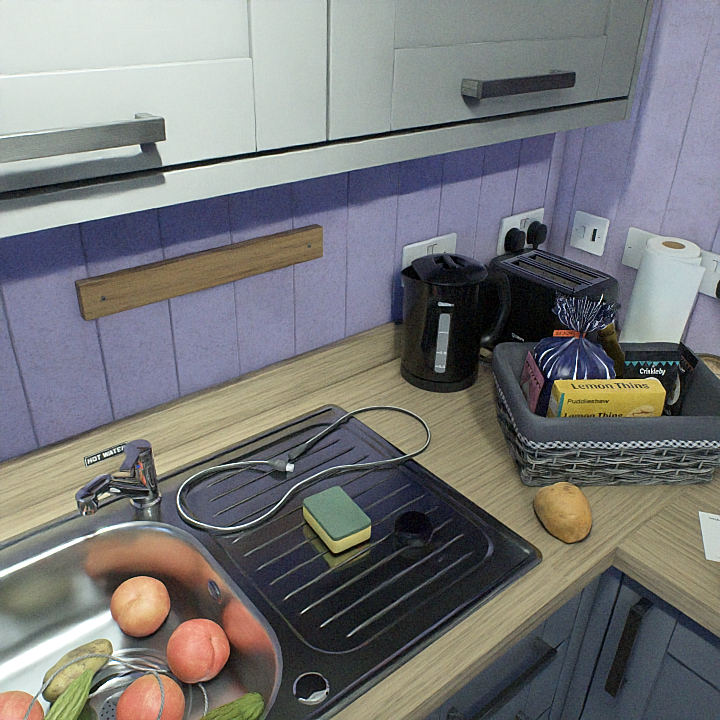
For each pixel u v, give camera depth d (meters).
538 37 0.929
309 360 1.307
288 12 0.677
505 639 0.876
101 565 1.030
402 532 0.999
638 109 1.429
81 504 0.922
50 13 0.553
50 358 0.997
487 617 0.896
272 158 0.731
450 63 0.838
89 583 1.028
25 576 0.956
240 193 1.090
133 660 1.001
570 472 1.106
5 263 0.905
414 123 0.839
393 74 0.790
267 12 0.663
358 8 0.725
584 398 1.068
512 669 1.001
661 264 1.356
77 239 0.953
